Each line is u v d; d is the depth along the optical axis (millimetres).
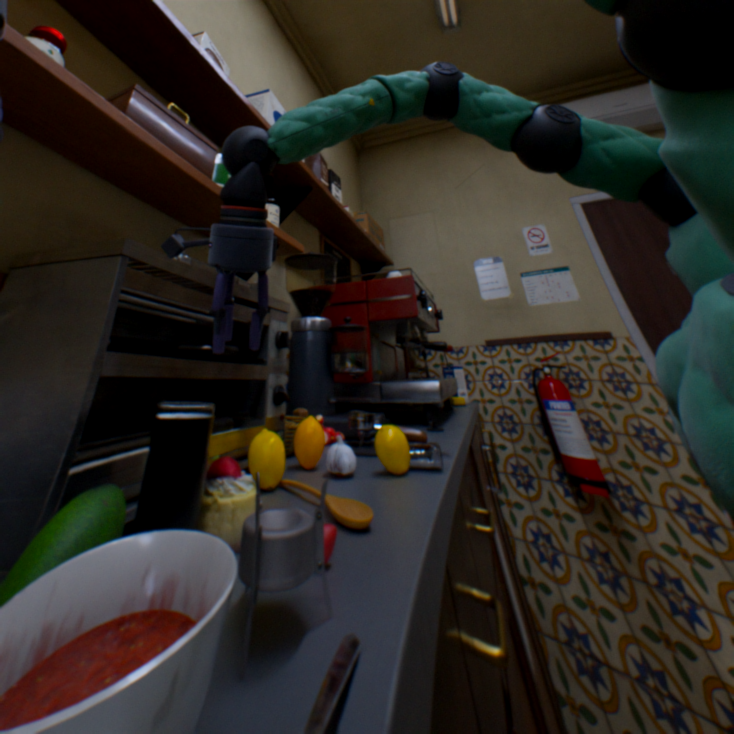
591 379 1826
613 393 1773
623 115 2303
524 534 1668
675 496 1585
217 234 447
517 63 2543
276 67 1977
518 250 2313
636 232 2092
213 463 421
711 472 193
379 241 2387
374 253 2314
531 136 499
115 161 737
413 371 2001
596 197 2273
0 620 218
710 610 1477
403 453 607
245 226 451
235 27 1633
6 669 219
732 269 336
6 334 477
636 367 1789
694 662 1453
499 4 2138
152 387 726
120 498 287
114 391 649
